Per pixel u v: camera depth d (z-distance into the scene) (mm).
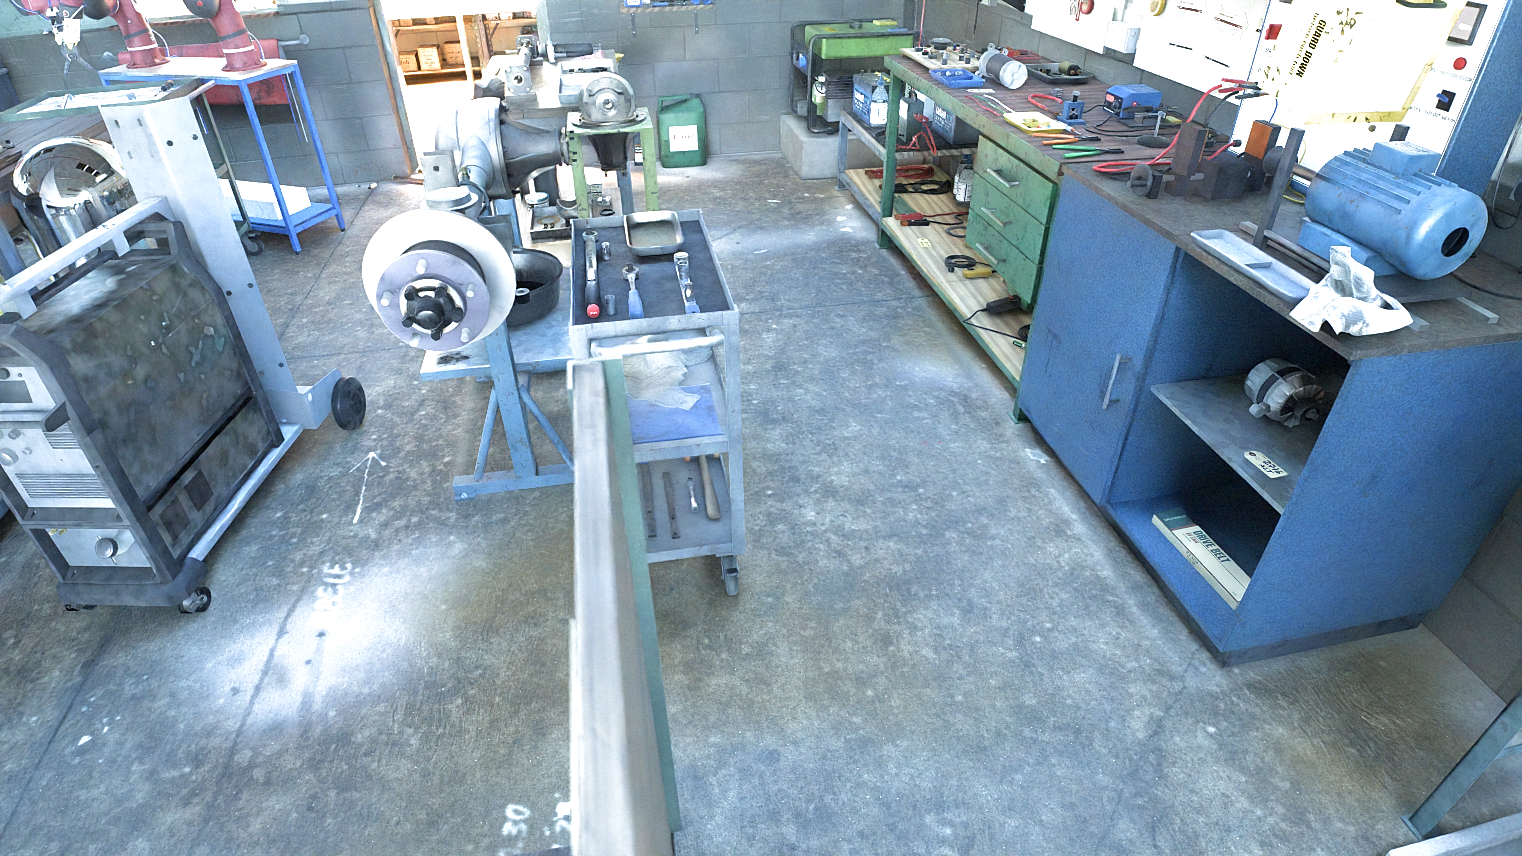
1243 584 1979
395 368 3154
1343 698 1850
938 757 1759
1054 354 2451
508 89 3124
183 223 2225
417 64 7196
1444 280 1561
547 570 2244
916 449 2677
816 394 2957
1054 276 2396
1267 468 1773
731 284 3724
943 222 3893
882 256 3963
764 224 4327
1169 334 1977
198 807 1667
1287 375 1861
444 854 1592
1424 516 1720
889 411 2861
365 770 1744
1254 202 2006
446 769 1747
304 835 1621
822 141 4793
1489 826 1534
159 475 1992
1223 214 1936
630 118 2871
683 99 5123
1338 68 1529
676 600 2148
